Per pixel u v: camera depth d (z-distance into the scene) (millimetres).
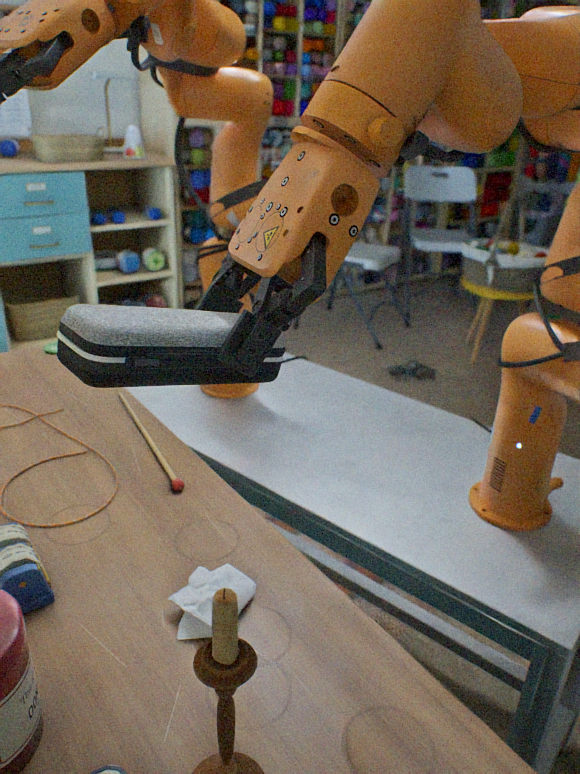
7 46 560
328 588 646
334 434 1166
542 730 800
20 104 2864
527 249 3110
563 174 4461
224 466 1063
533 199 4687
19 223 2668
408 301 3752
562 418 878
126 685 534
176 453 867
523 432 879
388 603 1496
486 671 1364
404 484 1028
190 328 422
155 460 850
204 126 3226
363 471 1058
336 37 3337
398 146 443
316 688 539
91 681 536
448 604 838
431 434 1180
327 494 995
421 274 4132
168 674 546
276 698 529
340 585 1727
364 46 423
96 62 3035
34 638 575
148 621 598
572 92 572
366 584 1544
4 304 2890
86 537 703
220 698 412
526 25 561
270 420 1205
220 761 444
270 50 3158
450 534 917
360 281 4113
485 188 4526
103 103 3124
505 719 1382
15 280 3175
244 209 1112
